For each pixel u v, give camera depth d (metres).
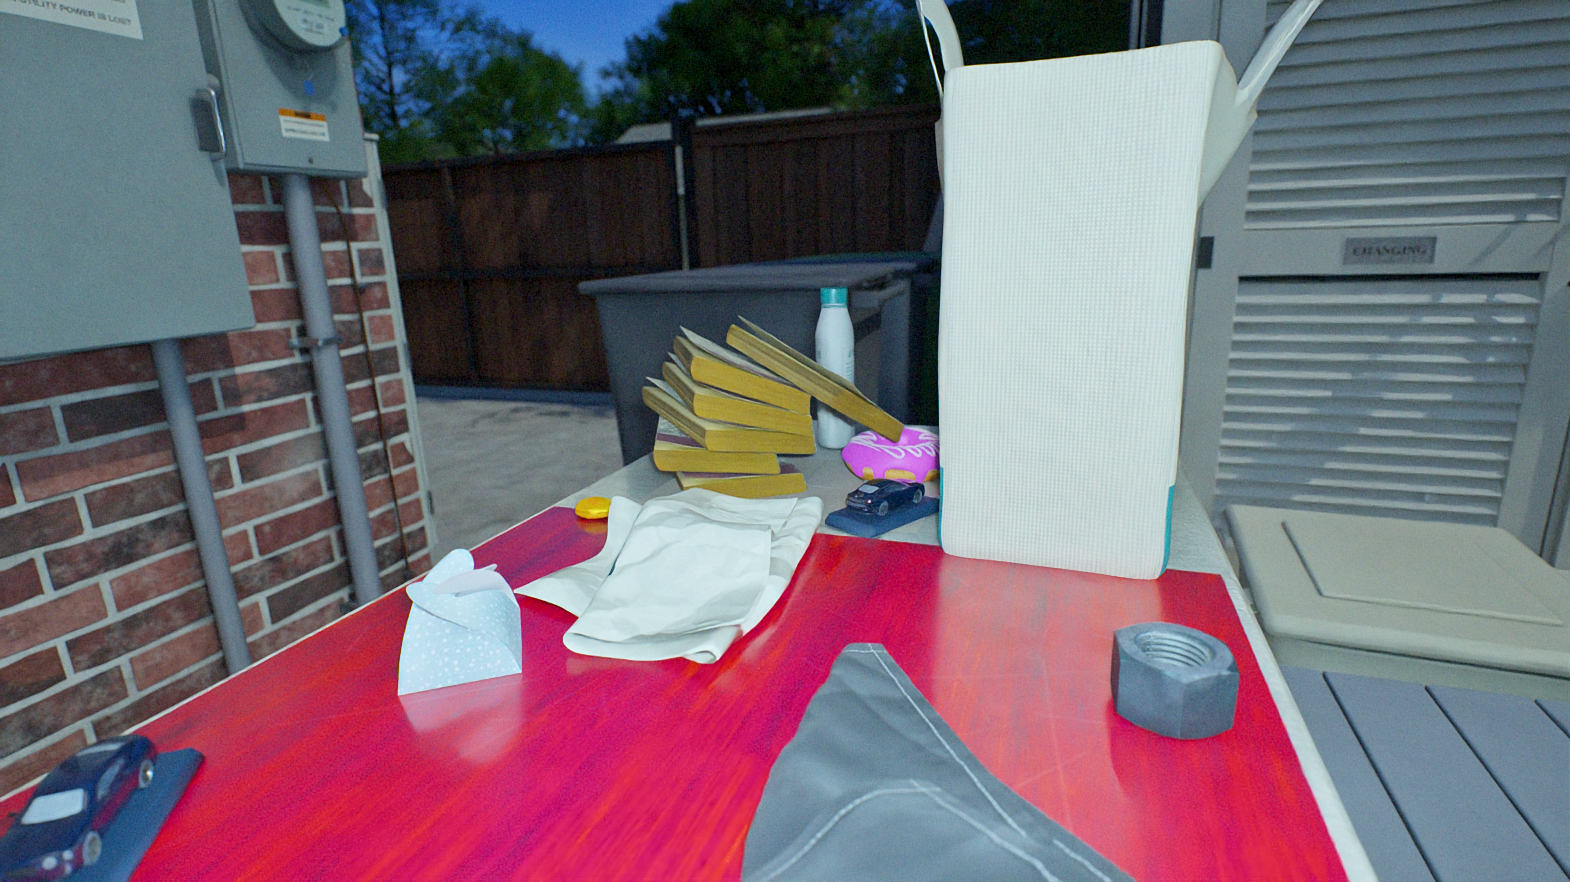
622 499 0.566
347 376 1.711
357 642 0.447
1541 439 1.999
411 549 1.909
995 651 0.413
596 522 0.628
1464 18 1.860
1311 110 2.021
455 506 3.474
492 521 3.265
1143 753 0.329
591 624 0.432
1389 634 0.933
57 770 0.292
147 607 1.356
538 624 0.461
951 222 0.490
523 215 5.395
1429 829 0.673
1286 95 2.026
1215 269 2.164
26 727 1.199
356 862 0.285
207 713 0.381
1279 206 2.079
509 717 0.370
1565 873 0.627
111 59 1.129
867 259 2.826
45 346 1.075
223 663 1.485
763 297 1.863
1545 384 1.969
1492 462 2.068
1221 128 0.502
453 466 4.121
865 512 0.588
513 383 5.724
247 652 1.471
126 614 1.326
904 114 4.401
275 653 0.442
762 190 4.819
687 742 0.347
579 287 1.982
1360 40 1.953
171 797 0.315
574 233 5.289
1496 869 0.628
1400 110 1.949
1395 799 0.711
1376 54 1.929
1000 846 0.241
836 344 0.798
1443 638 0.915
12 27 1.021
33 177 1.052
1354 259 2.045
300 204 1.513
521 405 5.661
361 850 0.290
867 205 4.615
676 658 0.418
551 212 5.311
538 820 0.303
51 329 1.080
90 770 0.292
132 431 1.320
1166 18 2.040
